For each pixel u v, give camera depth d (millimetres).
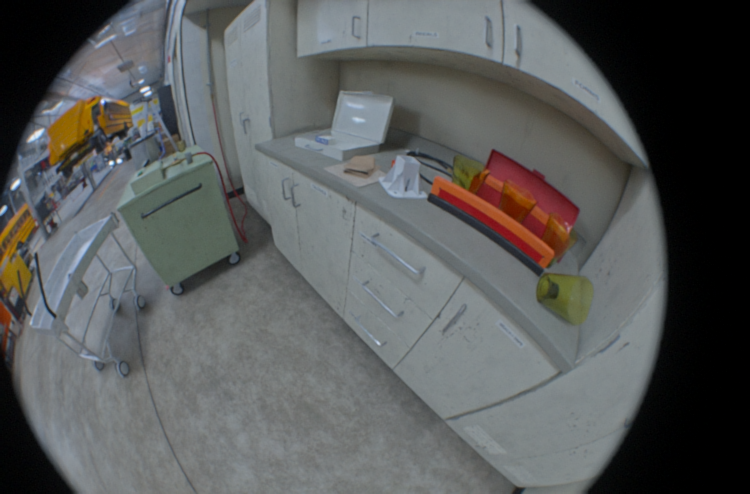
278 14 514
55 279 591
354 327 1173
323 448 849
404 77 763
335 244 918
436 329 642
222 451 779
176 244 1163
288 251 1465
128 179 3939
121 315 1264
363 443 865
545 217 475
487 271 421
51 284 542
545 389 331
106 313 1249
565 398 260
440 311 600
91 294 1365
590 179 307
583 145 265
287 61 805
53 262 1739
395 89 853
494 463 590
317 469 767
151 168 839
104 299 1347
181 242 1183
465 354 569
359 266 850
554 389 300
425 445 824
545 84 179
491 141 647
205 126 1625
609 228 255
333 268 1040
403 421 933
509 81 353
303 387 1075
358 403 1016
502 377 458
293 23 604
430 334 678
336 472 757
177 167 999
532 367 356
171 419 839
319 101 1123
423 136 920
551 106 301
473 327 506
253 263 1678
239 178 2305
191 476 623
